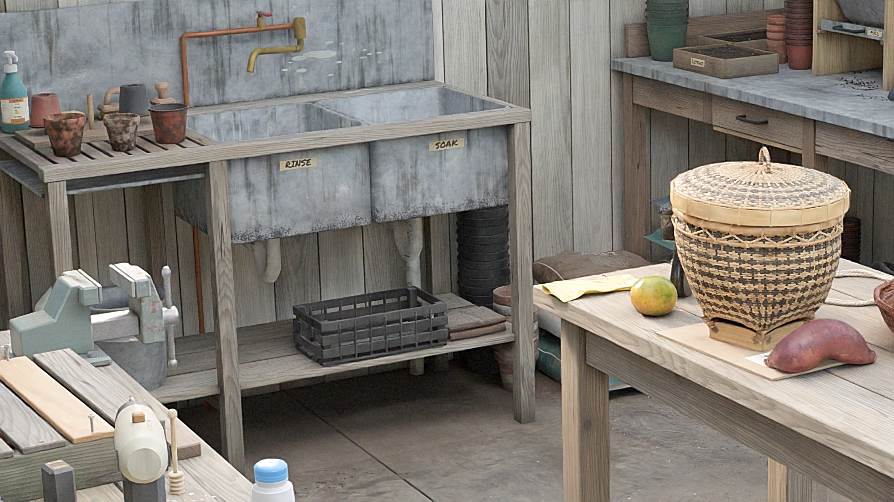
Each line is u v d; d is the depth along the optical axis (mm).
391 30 5488
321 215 4931
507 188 5156
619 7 5848
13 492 2433
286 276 5548
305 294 5587
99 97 5152
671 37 5736
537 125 5809
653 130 5996
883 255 5842
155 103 5153
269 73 5352
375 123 4960
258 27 5269
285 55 5362
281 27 5297
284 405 5485
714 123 5467
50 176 4538
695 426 5210
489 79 5704
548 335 5713
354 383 5656
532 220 5875
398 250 5380
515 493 4785
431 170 5043
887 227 5806
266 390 5597
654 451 5036
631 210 5934
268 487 2229
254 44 5314
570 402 3490
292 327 5364
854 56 5486
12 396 2628
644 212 5949
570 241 5948
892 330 3066
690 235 3022
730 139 6132
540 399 5467
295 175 4875
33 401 2604
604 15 5831
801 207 2946
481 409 5401
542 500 4735
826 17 5414
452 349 5156
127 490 2107
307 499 4791
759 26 6041
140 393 2848
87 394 2626
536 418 5314
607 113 5909
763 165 3091
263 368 5014
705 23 5950
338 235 5594
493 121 5031
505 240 5617
